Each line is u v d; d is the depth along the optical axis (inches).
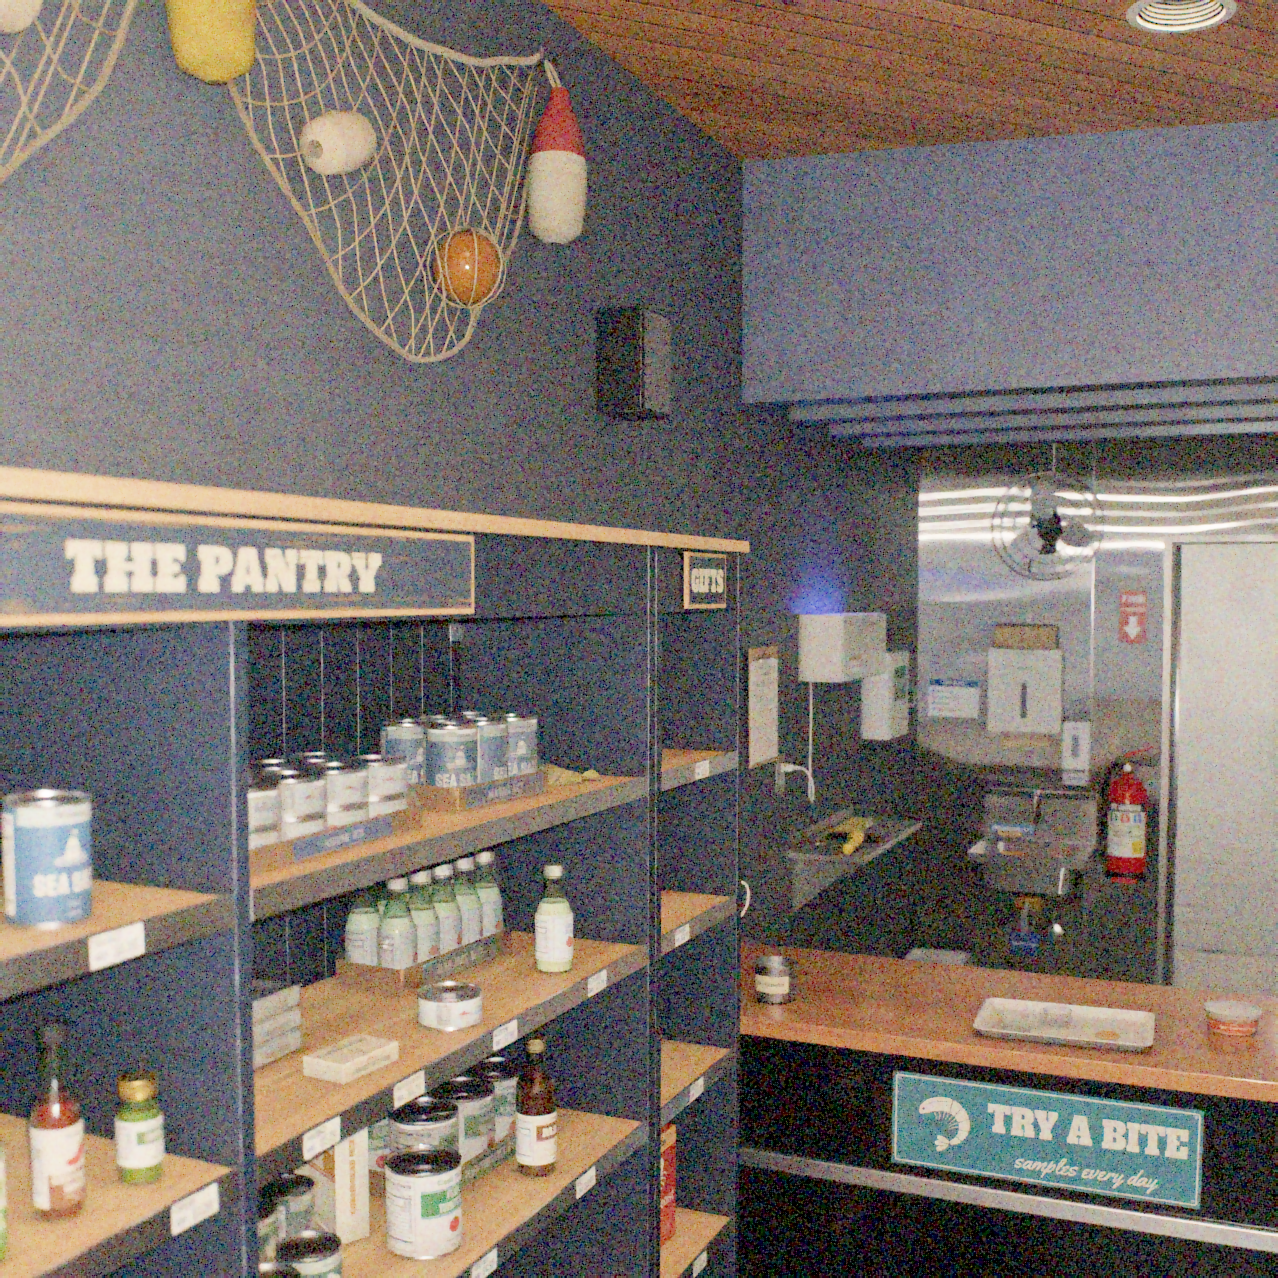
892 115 128.36
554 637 92.48
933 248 137.19
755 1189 120.28
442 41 92.88
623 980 91.32
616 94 117.52
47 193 63.05
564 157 100.93
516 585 74.17
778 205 143.67
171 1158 55.55
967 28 106.94
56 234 63.62
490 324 99.49
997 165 134.26
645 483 124.45
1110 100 121.33
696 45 113.04
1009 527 214.11
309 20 77.66
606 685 91.02
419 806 70.13
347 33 83.32
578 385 112.20
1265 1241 102.55
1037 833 212.22
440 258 89.45
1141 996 124.47
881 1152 115.44
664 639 107.05
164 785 55.42
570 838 92.55
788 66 116.96
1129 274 129.61
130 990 56.65
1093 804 208.59
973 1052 111.14
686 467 132.99
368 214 85.81
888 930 207.37
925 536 219.60
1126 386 132.26
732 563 103.52
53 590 45.21
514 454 103.02
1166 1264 106.14
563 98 102.36
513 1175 82.41
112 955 48.27
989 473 215.06
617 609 85.60
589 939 92.25
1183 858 206.86
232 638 53.73
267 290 77.36
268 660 77.39
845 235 140.85
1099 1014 117.91
